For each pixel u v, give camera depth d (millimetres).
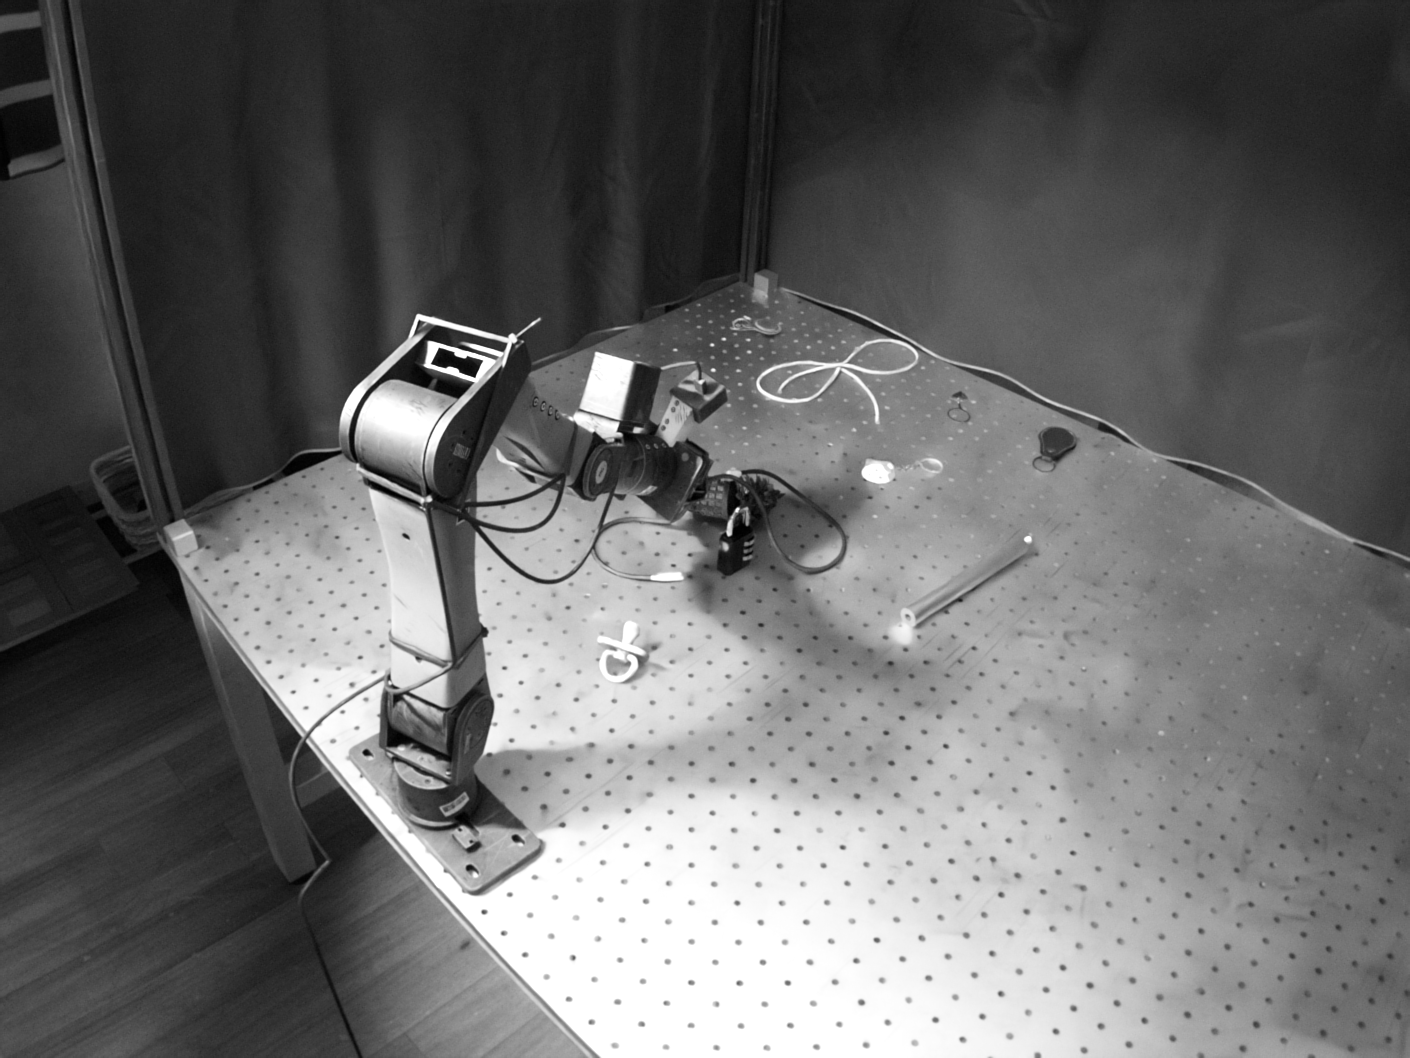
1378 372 1063
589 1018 663
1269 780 824
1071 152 1297
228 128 1073
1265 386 1190
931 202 1478
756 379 1483
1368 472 1092
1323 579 1065
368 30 1165
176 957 1286
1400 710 877
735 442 1344
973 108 1378
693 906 753
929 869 776
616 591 1093
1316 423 1137
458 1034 1220
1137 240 1273
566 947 718
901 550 1150
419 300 1324
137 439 1067
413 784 786
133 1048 1146
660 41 1479
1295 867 736
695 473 1033
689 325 1624
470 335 1405
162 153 1038
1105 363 1352
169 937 1315
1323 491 1145
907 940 717
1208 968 664
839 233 1630
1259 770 836
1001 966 689
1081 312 1352
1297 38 1044
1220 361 1218
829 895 759
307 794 1372
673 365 1044
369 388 698
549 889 766
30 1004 1178
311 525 1175
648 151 1522
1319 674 935
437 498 687
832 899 755
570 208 1457
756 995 680
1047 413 1400
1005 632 1027
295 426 1282
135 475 2295
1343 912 687
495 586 1096
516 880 772
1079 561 1122
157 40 995
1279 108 1081
